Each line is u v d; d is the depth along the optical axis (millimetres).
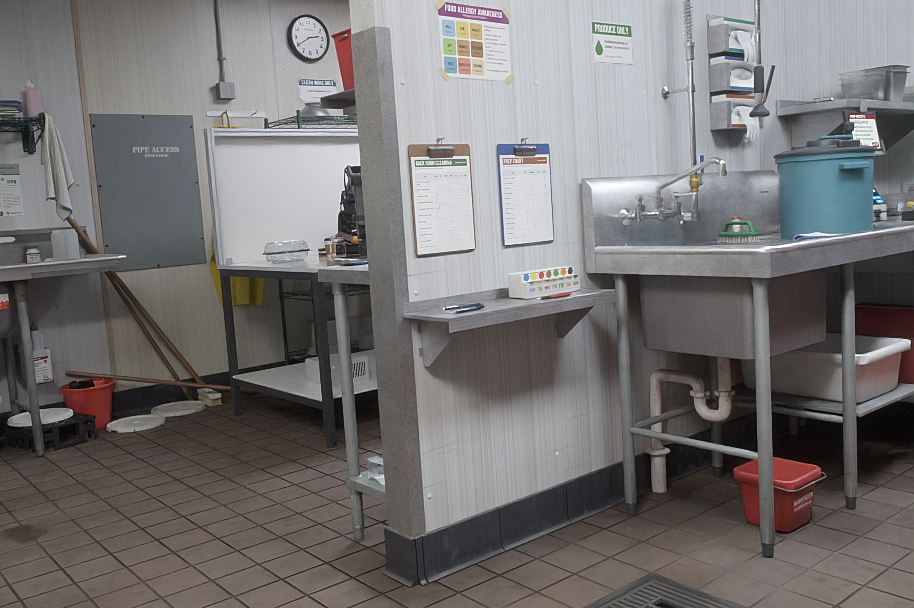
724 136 3389
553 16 2756
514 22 2649
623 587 2389
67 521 3229
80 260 4152
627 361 2846
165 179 5095
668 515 2889
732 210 3340
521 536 2738
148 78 5014
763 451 2473
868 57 4127
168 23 5076
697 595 2308
